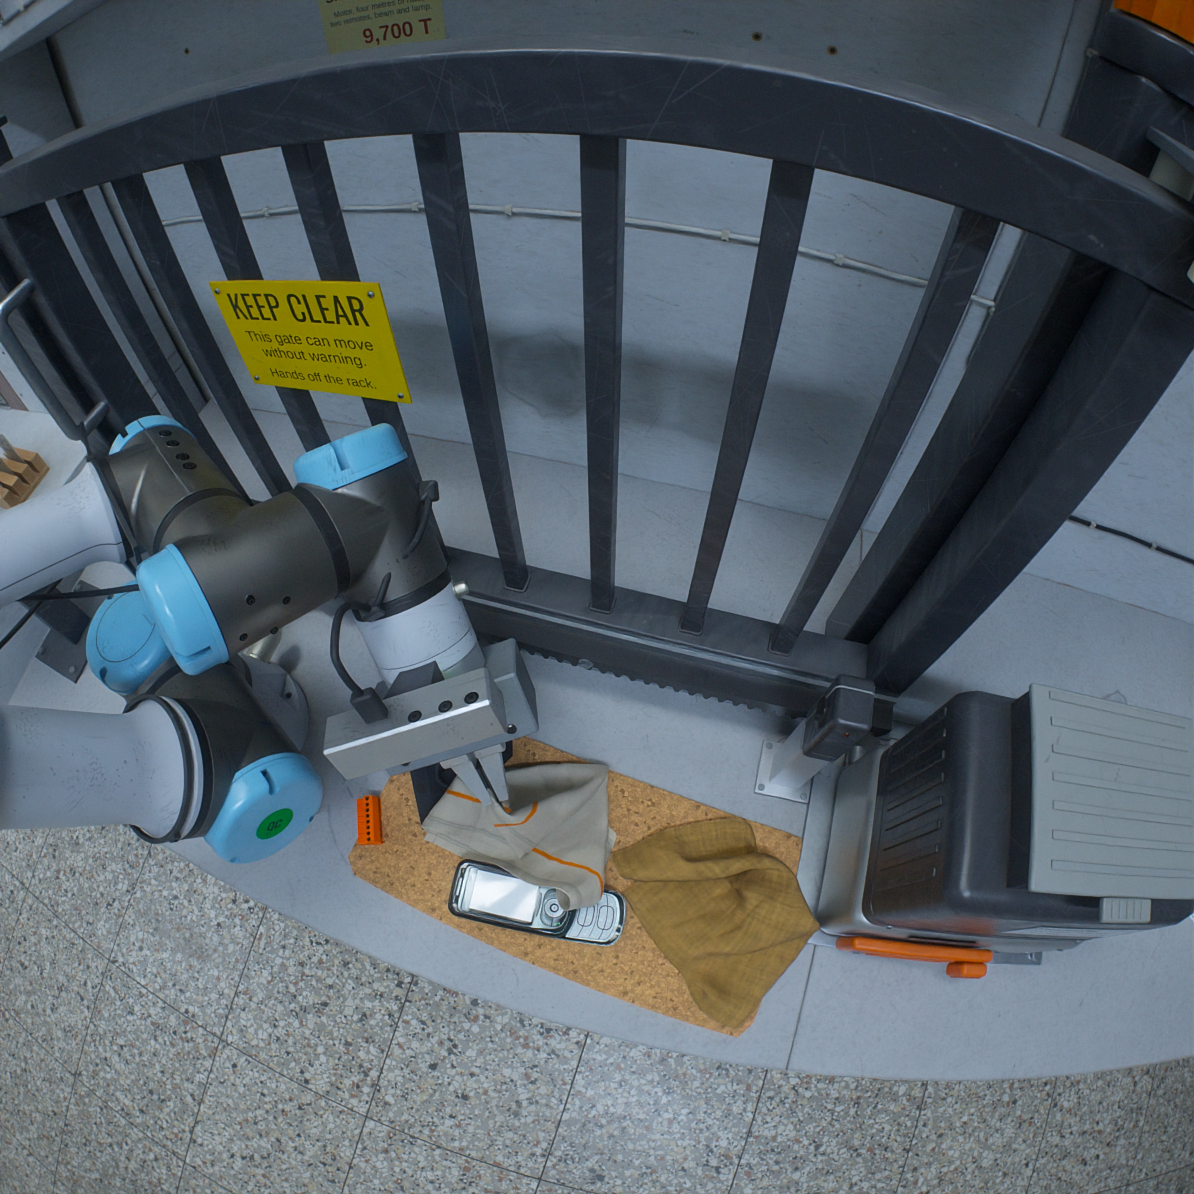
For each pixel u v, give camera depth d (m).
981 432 0.298
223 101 0.190
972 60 0.257
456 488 0.692
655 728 0.540
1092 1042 0.344
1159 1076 0.617
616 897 0.446
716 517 0.367
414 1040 0.795
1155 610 0.593
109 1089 0.648
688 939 0.421
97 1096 0.632
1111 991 0.368
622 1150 0.698
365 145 0.425
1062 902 0.246
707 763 0.522
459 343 0.306
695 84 0.163
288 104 0.191
